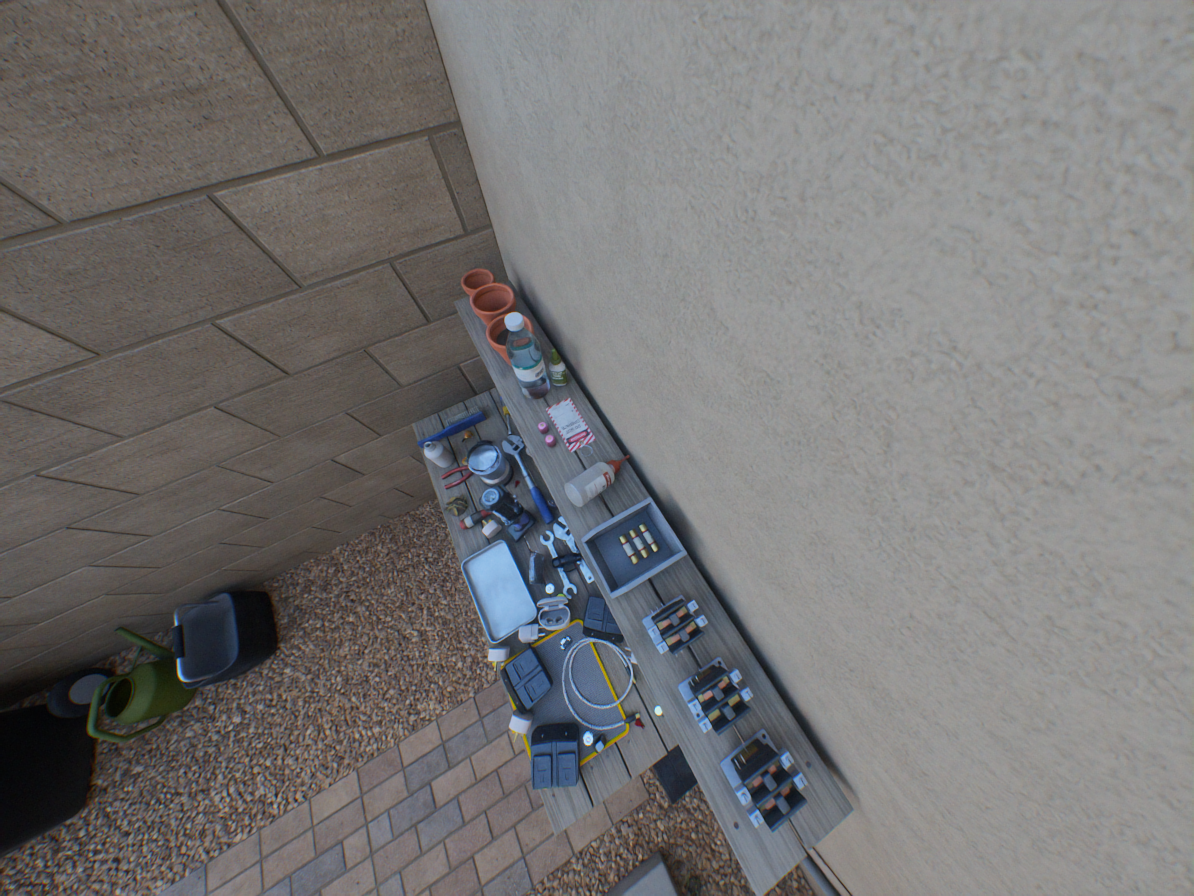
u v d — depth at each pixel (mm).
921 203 121
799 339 193
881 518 199
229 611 1643
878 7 109
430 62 553
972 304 122
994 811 227
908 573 200
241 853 1279
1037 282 106
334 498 1422
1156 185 82
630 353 421
